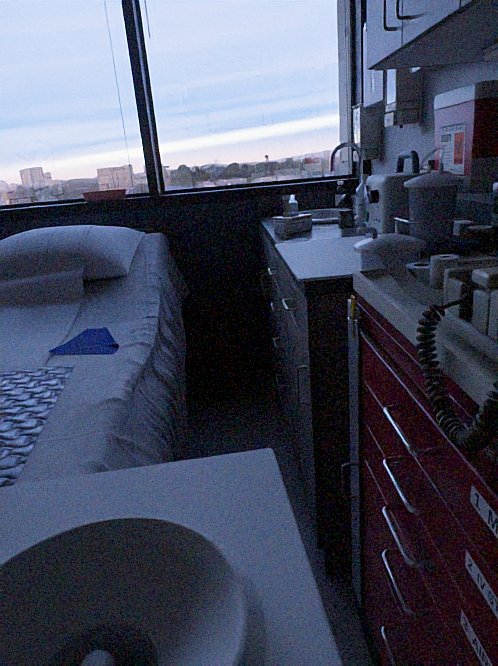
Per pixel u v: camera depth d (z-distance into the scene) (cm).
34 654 26.2
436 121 147.4
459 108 132.6
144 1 227.7
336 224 204.7
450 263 78.1
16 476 87.1
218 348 252.4
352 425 99.8
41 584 29.0
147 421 124.5
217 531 31.5
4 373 134.8
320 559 150.3
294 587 26.9
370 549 97.8
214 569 28.0
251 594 25.8
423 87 183.3
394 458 70.5
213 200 258.0
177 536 30.4
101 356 142.8
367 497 96.0
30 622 27.4
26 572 29.1
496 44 119.1
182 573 29.0
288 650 23.5
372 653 105.7
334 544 140.3
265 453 39.5
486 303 49.5
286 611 25.5
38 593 28.6
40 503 35.8
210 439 222.0
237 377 258.9
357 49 244.3
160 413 133.1
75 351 148.6
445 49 122.0
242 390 267.4
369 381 86.0
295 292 135.3
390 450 77.3
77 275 192.5
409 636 77.0
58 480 38.4
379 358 78.5
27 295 191.5
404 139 207.1
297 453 173.4
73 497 36.1
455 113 135.1
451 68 160.5
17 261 199.0
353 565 113.3
